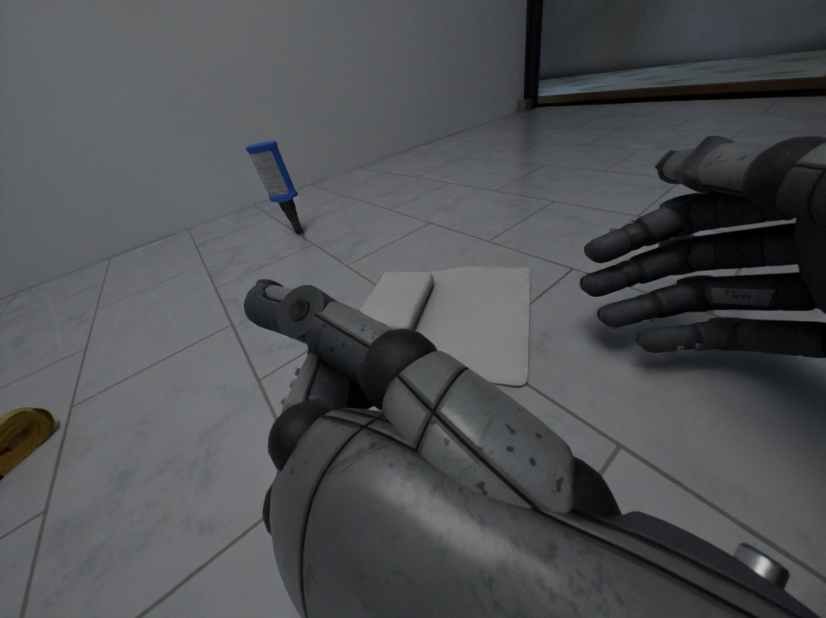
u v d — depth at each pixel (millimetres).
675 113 576
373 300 227
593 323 190
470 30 693
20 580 128
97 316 315
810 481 110
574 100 886
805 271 114
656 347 143
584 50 1251
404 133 694
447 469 53
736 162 107
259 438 166
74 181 410
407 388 65
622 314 151
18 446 179
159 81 423
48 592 123
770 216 117
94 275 416
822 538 97
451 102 739
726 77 699
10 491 165
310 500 56
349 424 64
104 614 114
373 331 80
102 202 435
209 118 473
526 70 841
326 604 54
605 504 52
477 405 59
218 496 144
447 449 54
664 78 837
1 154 362
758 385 142
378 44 584
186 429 179
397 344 73
